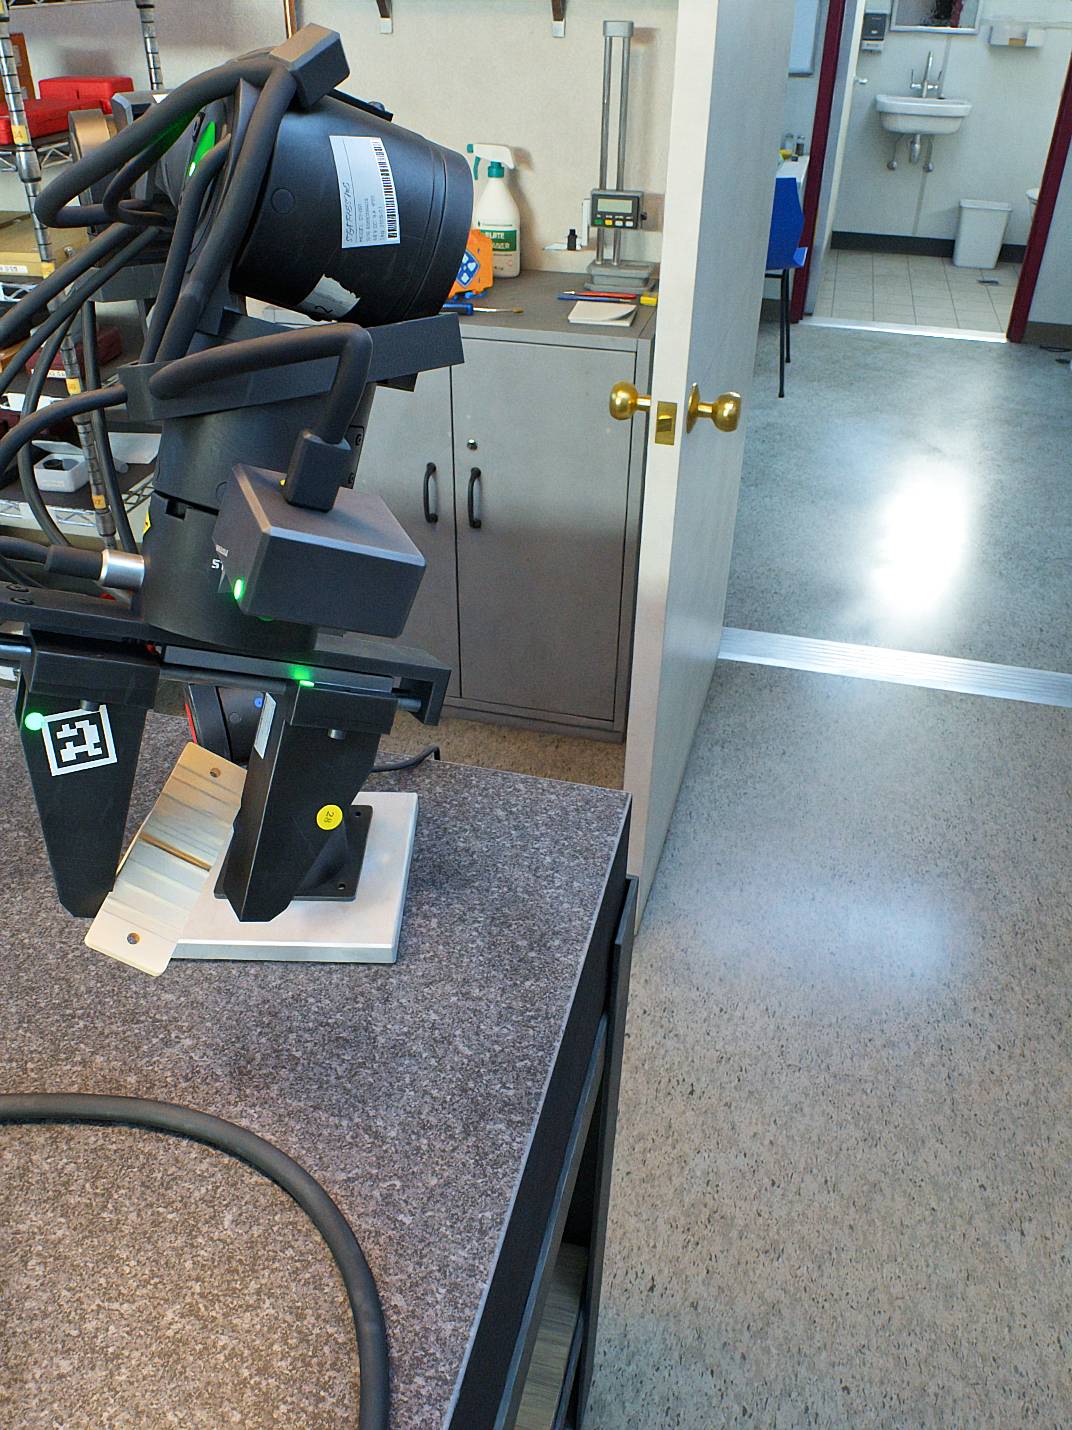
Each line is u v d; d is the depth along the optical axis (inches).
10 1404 18.23
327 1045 24.51
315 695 13.58
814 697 103.68
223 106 11.37
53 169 98.94
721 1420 52.49
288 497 10.50
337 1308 19.71
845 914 80.57
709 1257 59.29
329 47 11.02
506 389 81.45
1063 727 100.01
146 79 92.43
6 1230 20.80
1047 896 82.14
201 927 26.51
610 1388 53.71
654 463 58.19
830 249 257.94
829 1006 73.56
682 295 53.02
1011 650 110.90
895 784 93.06
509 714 98.23
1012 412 168.10
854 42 193.10
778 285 203.69
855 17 181.77
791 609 117.28
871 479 146.01
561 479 84.37
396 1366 18.89
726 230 60.58
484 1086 23.67
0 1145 22.31
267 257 11.66
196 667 13.32
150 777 32.27
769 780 93.40
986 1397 53.25
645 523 60.25
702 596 82.37
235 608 12.41
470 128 88.39
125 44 91.21
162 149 12.28
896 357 189.85
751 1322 56.40
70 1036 24.60
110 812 13.08
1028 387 177.96
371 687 14.22
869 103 240.15
